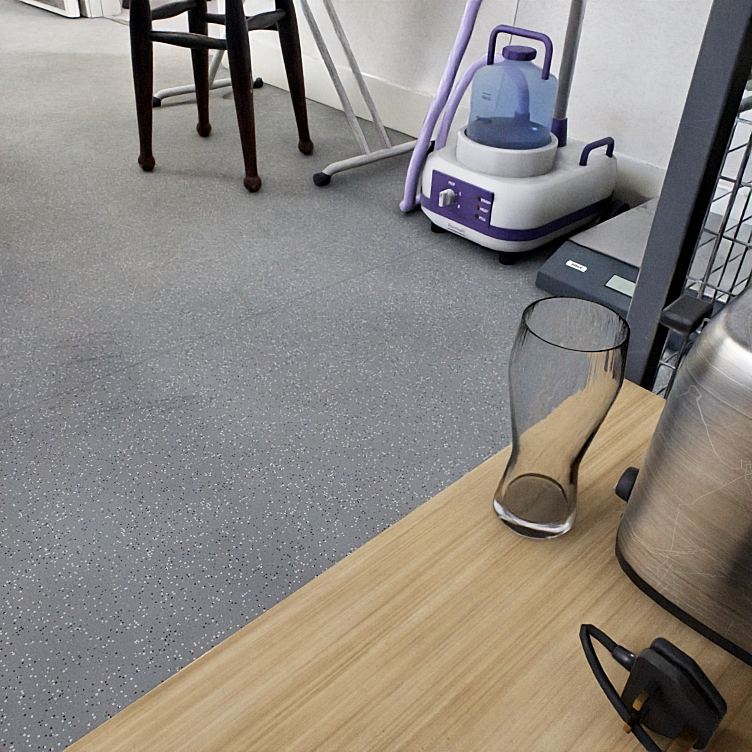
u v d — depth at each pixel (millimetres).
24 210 1517
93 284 1280
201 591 768
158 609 748
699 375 393
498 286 1329
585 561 498
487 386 1080
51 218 1491
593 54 1547
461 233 1412
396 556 495
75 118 2015
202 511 859
